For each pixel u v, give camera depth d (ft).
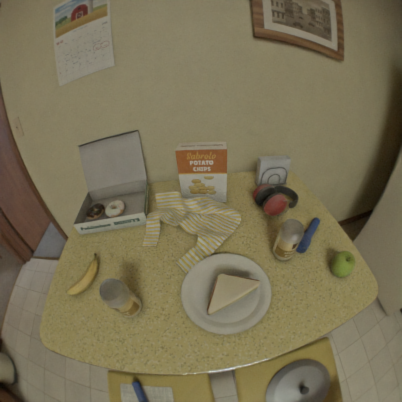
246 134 2.487
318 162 2.962
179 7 1.251
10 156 3.263
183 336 1.018
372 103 2.167
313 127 2.496
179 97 2.045
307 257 1.476
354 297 1.011
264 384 1.054
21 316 2.189
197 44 1.624
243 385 1.088
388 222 2.385
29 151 1.947
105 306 1.174
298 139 2.619
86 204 2.179
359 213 4.499
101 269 1.484
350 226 4.527
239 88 2.051
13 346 1.291
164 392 1.028
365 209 4.455
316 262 1.411
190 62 1.770
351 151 2.884
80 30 1.130
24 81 1.241
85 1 0.842
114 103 1.928
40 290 3.091
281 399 0.812
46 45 1.062
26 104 1.479
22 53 0.928
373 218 2.872
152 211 2.165
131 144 2.253
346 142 2.733
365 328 1.974
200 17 1.378
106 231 1.906
